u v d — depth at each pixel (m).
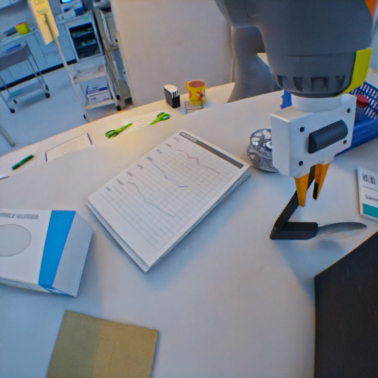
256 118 0.551
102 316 0.281
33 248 0.279
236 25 0.184
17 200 0.429
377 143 0.471
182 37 1.876
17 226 0.304
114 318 0.279
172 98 1.017
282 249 0.329
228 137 0.508
